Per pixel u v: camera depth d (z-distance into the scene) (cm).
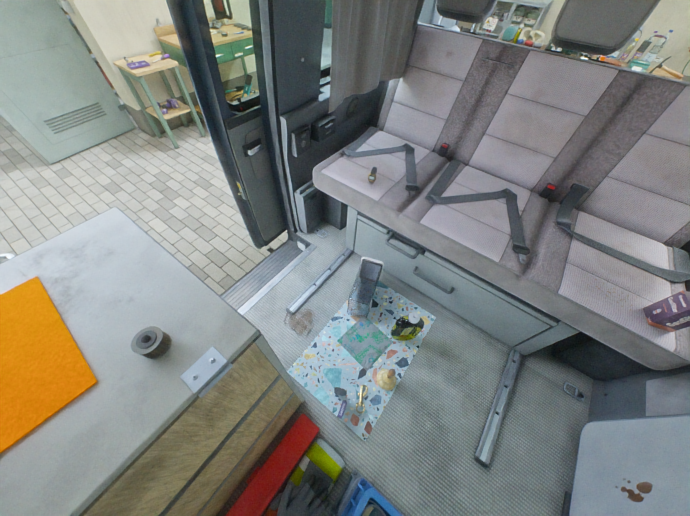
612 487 73.9
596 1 84.7
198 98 87.4
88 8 216.7
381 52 104.6
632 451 74.6
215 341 35.3
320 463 84.5
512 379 104.8
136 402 30.6
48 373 31.7
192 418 33.8
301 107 102.4
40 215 221.4
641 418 77.8
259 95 96.0
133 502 32.6
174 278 40.9
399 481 85.3
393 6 99.4
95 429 28.9
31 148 278.4
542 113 102.9
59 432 28.6
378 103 148.6
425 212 99.3
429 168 117.6
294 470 85.8
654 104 87.1
